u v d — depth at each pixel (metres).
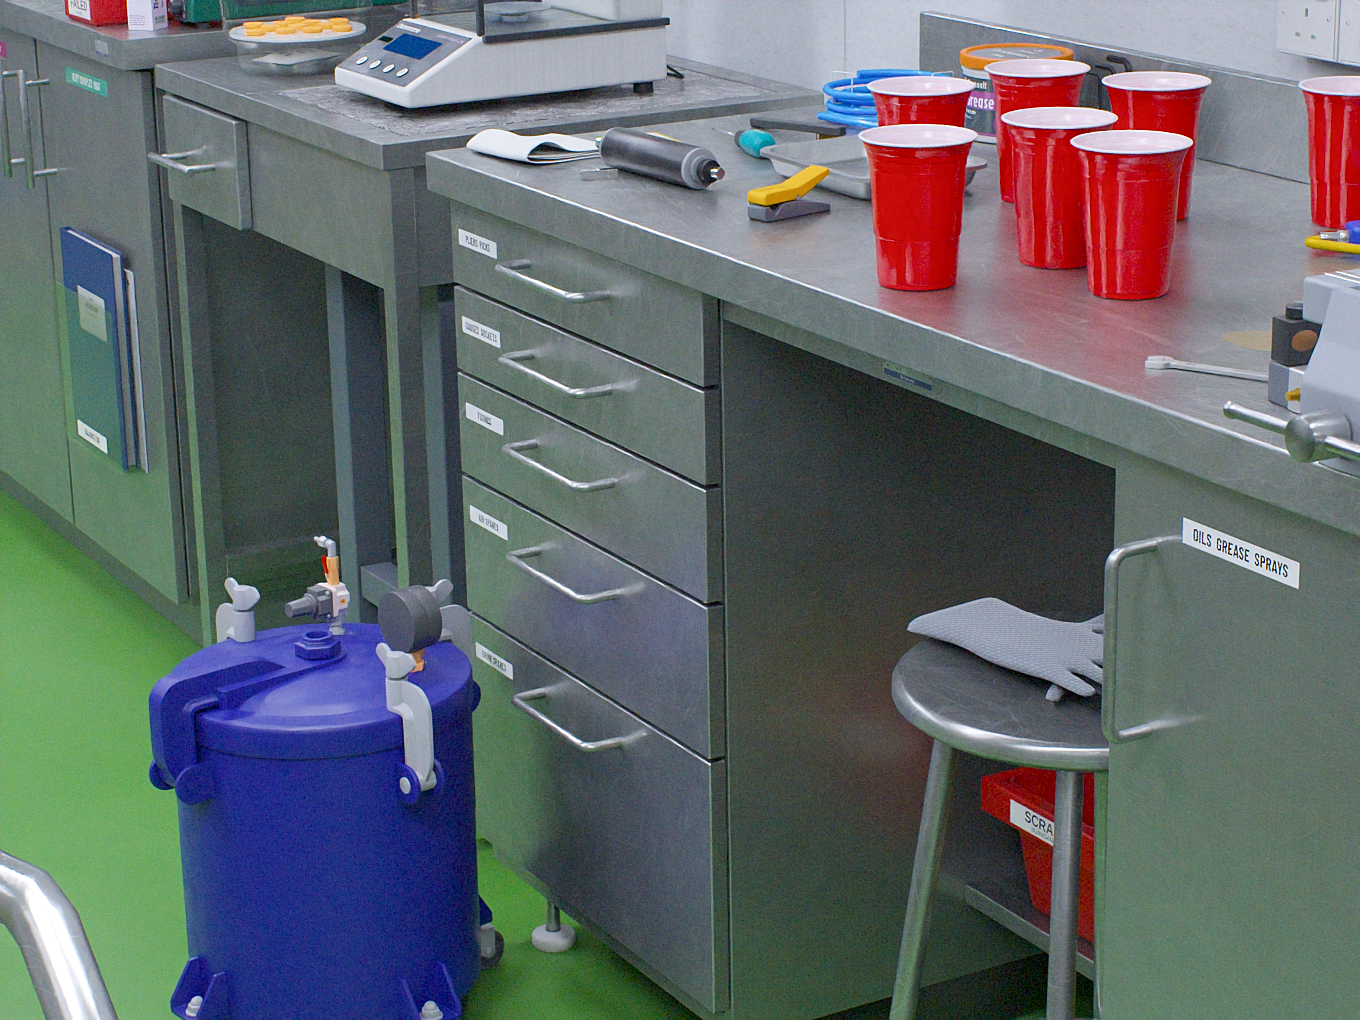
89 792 3.711
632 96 3.498
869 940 2.881
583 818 2.990
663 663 2.784
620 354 2.768
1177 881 2.140
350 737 2.857
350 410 3.660
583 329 2.816
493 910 3.357
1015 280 2.412
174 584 4.061
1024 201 2.441
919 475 2.774
